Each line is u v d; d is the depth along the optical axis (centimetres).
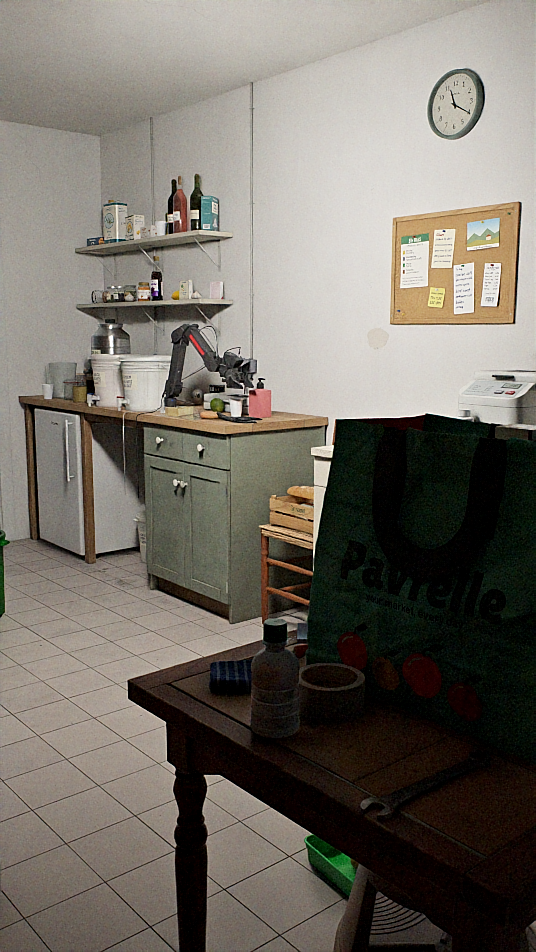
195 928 141.2
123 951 182.5
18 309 521.3
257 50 374.1
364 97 368.7
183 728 125.9
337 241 390.1
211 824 229.6
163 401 427.0
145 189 506.4
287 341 423.6
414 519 126.5
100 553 508.5
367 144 370.2
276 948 183.6
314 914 194.3
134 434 499.0
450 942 153.0
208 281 468.3
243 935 187.5
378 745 115.6
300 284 412.0
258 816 233.5
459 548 118.5
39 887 203.4
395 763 110.8
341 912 195.0
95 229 546.7
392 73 355.6
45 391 504.8
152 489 423.5
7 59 387.9
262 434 382.9
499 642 112.9
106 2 320.0
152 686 134.4
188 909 140.4
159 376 429.7
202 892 140.7
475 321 335.0
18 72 407.3
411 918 159.2
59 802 240.0
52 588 439.1
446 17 332.4
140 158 507.1
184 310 488.7
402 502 128.3
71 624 385.4
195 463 394.5
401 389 369.9
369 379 383.8
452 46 331.7
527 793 103.7
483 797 102.8
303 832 226.1
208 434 380.8
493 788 104.8
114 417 446.1
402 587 124.7
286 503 370.1
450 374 348.9
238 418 378.7
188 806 137.4
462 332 342.2
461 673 117.4
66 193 531.2
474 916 93.4
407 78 349.9
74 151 531.0
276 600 401.4
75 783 250.1
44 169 520.3
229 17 334.8
